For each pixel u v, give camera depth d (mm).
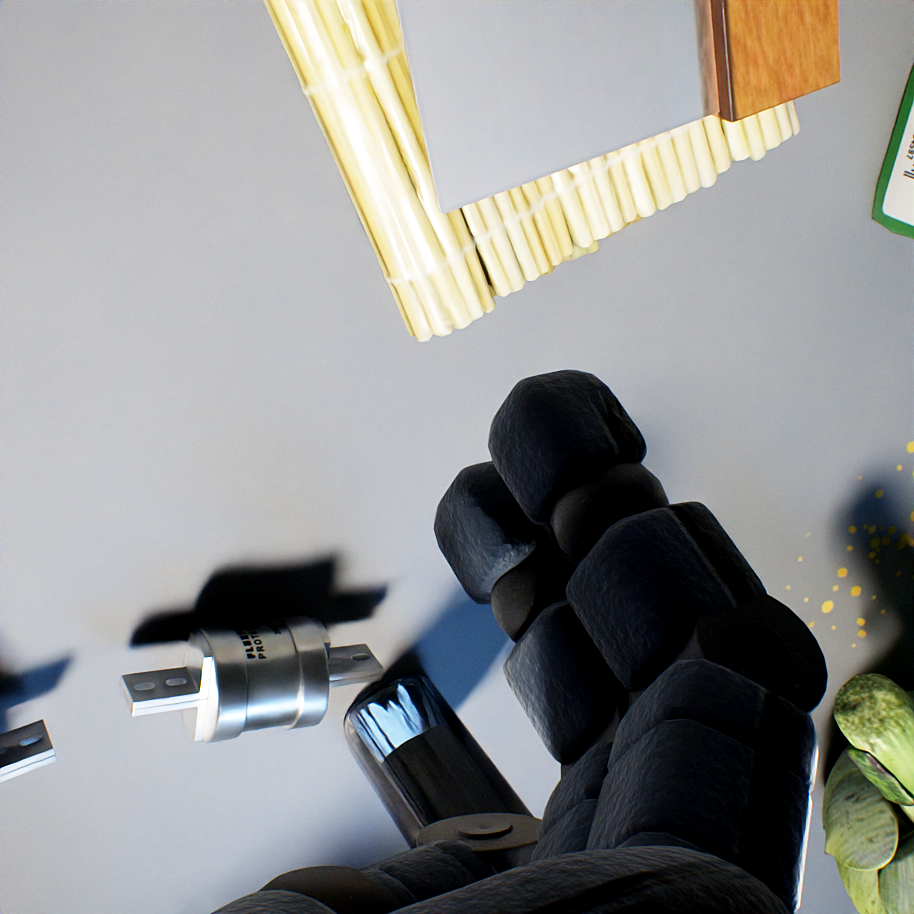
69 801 388
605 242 388
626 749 161
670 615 164
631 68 344
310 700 372
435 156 332
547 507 179
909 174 410
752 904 115
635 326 405
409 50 319
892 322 448
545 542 190
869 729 422
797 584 480
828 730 520
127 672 379
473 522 191
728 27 345
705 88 355
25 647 363
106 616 369
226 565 378
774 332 429
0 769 350
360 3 320
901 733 422
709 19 348
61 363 335
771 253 415
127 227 329
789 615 169
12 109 308
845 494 472
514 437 180
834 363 445
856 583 493
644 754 153
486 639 430
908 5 400
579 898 107
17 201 316
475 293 362
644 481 175
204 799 408
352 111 330
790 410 445
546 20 330
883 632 510
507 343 388
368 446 382
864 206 423
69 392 339
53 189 318
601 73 342
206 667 364
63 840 393
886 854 471
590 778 169
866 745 425
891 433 469
